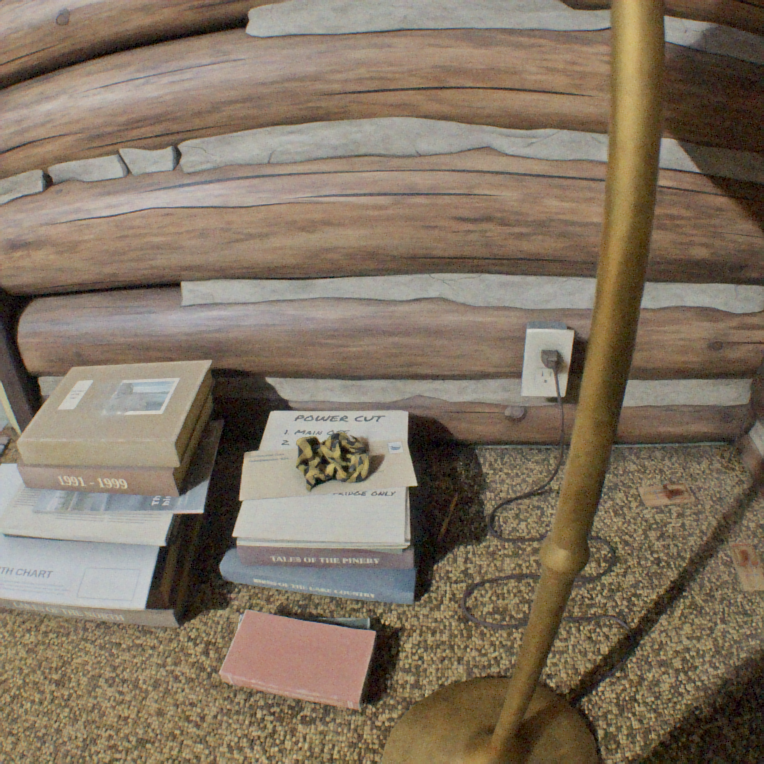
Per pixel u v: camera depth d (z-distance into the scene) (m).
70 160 0.806
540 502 0.915
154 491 0.750
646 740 0.532
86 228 0.842
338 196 0.795
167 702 0.612
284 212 0.810
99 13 0.656
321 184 0.793
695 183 0.743
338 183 0.791
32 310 0.980
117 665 0.654
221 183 0.807
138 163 0.814
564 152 0.758
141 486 0.746
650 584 0.743
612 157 0.208
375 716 0.606
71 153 0.790
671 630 0.668
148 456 0.732
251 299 0.928
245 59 0.701
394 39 0.680
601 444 0.272
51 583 0.655
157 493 0.752
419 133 0.761
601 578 0.766
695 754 0.498
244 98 0.728
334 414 0.925
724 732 0.513
